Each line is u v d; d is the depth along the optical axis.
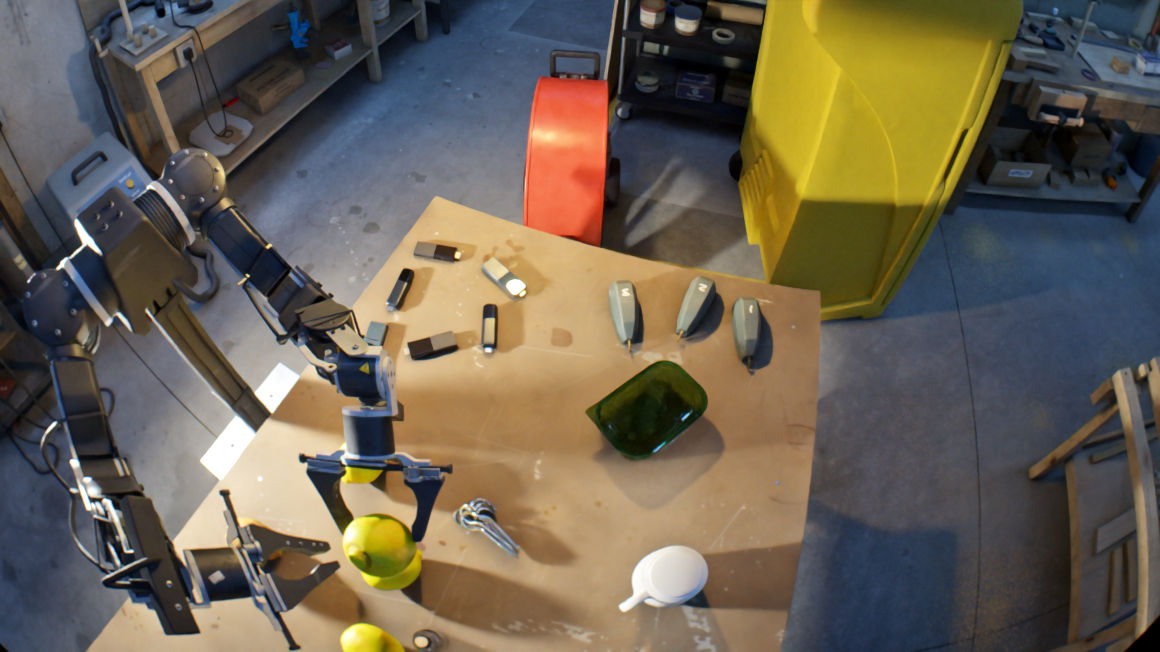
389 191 2.218
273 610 0.193
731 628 0.345
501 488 0.582
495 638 0.349
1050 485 0.654
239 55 2.504
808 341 0.805
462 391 0.740
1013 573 0.445
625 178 2.362
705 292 0.887
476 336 0.846
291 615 0.311
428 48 3.355
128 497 0.173
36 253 1.221
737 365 0.781
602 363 0.803
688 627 0.358
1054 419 0.876
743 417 0.684
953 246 1.788
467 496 0.564
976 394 1.129
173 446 0.946
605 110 1.585
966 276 1.623
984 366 1.218
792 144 1.571
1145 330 0.940
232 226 0.595
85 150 1.368
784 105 1.699
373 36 2.873
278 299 0.571
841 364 1.412
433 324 0.861
